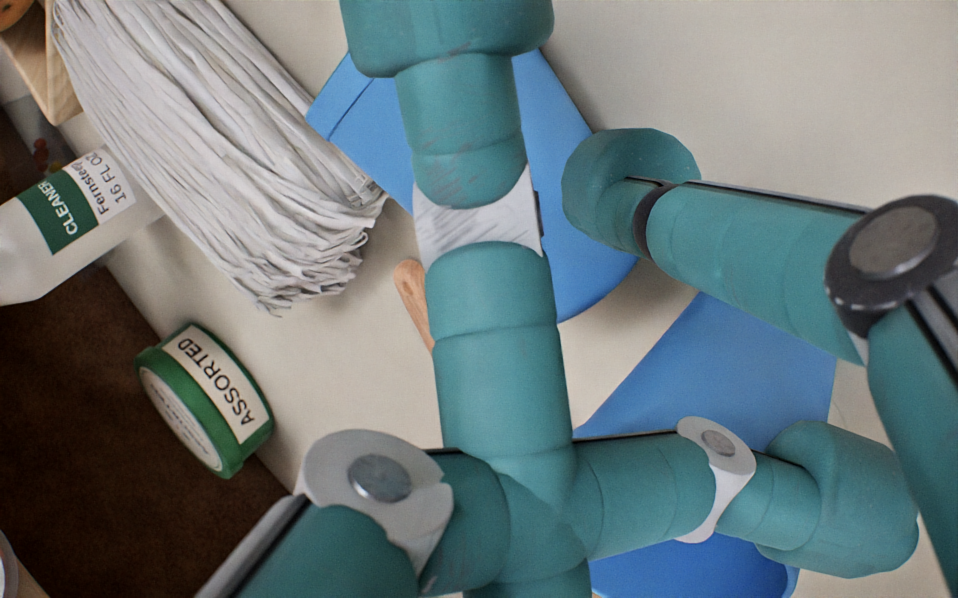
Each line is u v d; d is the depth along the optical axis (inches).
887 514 3.31
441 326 2.68
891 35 5.40
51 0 11.47
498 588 2.44
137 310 25.36
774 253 2.40
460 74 2.42
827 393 6.28
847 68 5.88
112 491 22.10
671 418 5.44
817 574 10.18
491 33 2.38
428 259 2.74
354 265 13.08
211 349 20.27
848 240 2.03
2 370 21.32
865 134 6.14
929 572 8.56
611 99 7.82
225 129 10.07
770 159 7.00
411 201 7.55
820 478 3.37
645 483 2.84
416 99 2.50
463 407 2.58
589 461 2.78
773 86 6.50
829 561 3.39
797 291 2.24
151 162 11.37
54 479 21.02
